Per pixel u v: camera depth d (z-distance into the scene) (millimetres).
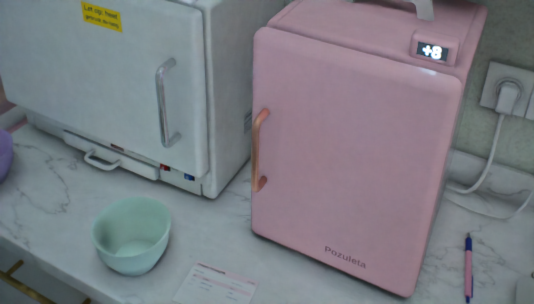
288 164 716
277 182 741
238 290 747
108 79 805
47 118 962
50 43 829
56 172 932
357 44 640
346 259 745
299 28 667
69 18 784
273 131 702
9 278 861
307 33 662
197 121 763
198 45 709
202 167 809
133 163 907
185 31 694
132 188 910
